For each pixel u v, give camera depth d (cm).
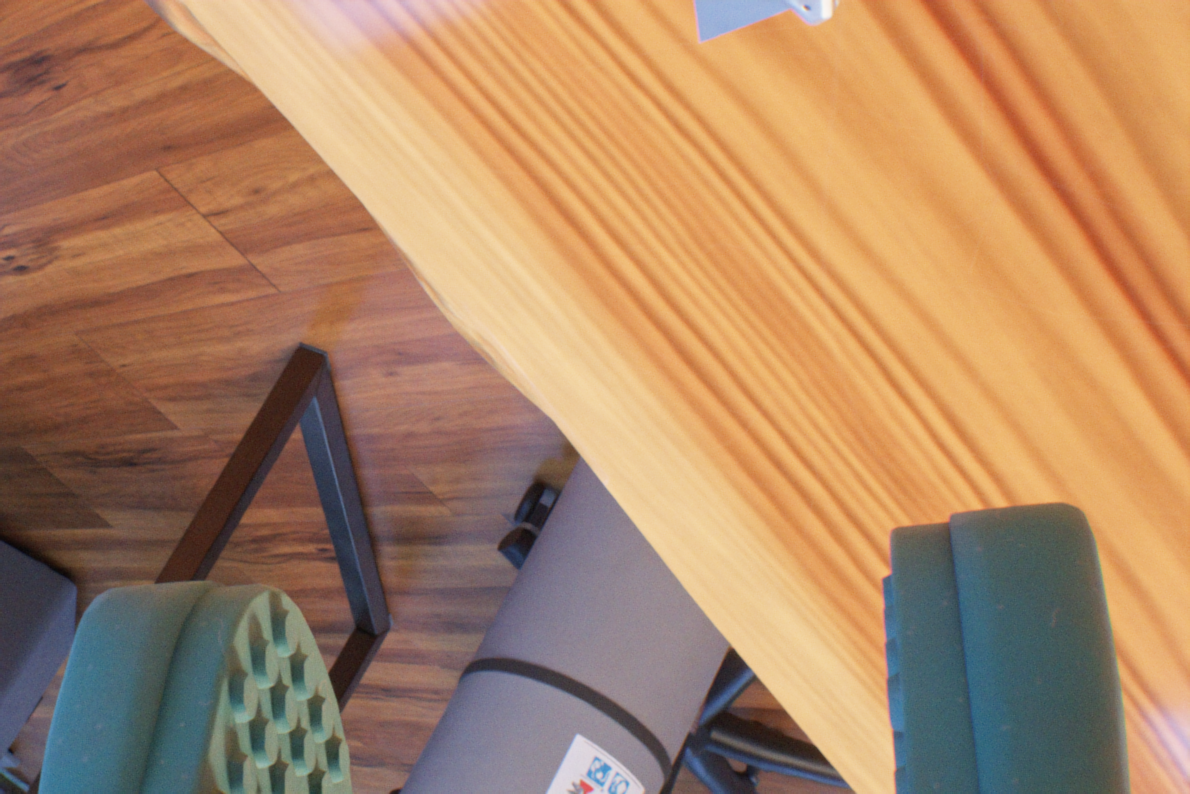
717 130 36.3
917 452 41.2
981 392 38.5
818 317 39.3
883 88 33.2
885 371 39.6
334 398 231.9
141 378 256.3
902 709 10.1
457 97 39.5
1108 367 36.0
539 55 37.1
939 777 9.7
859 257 37.1
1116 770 9.6
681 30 34.6
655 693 179.8
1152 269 33.3
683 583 51.1
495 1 36.5
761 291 39.5
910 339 38.3
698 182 37.8
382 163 42.7
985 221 34.6
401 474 241.1
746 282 39.6
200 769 11.1
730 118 35.8
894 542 11.1
